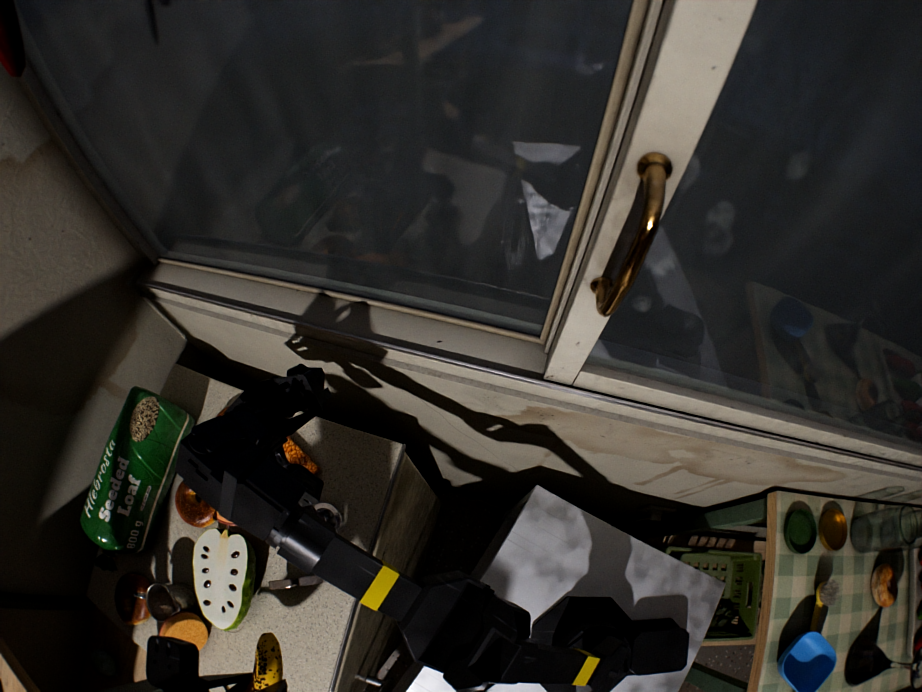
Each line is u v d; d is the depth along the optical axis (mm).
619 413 452
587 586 592
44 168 250
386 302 475
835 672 358
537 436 579
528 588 589
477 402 512
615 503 948
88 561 403
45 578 293
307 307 477
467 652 273
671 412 420
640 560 615
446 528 1277
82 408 413
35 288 292
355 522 511
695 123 150
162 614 362
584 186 259
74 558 370
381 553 554
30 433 303
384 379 526
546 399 463
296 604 441
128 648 369
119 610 355
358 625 481
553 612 561
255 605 430
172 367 636
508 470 852
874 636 377
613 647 409
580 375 409
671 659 478
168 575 425
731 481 579
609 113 200
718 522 711
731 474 545
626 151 181
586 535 638
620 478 700
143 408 445
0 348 242
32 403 307
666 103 146
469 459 846
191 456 236
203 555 404
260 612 426
